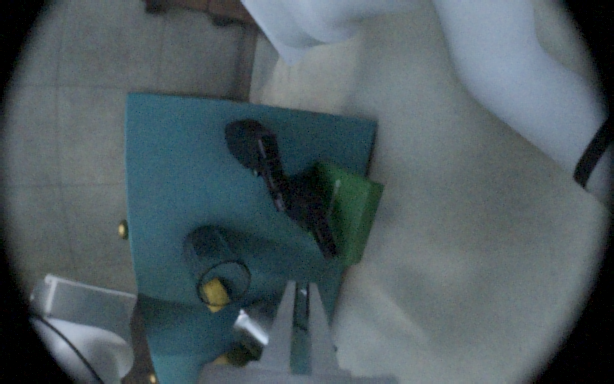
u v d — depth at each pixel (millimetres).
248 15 676
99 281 1026
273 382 83
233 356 420
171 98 286
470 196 370
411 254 459
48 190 819
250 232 403
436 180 419
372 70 524
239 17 665
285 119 380
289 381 84
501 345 309
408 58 451
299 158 415
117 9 789
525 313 288
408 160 463
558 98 135
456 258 387
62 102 777
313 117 407
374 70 520
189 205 336
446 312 395
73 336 212
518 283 303
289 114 381
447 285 397
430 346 414
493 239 339
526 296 290
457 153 387
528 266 293
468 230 372
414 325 446
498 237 333
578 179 119
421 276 440
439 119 410
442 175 409
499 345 312
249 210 391
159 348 365
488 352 325
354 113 572
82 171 888
